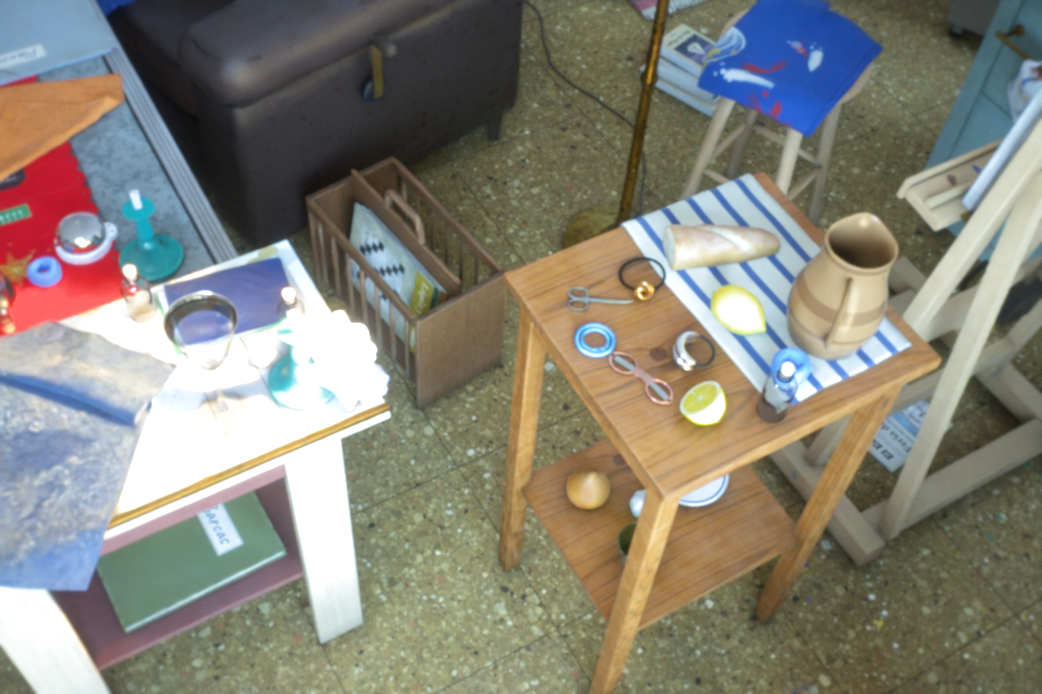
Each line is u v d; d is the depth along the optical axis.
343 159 2.552
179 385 1.652
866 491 2.421
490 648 2.167
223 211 2.584
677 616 2.227
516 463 1.941
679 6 3.380
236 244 2.731
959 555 2.342
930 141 3.089
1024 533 2.382
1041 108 1.571
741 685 2.152
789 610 2.248
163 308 1.728
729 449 1.452
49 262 1.866
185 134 2.589
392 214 2.369
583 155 2.980
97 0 2.502
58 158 2.033
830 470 1.808
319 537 1.853
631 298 1.592
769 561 2.310
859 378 1.531
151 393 1.624
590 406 1.575
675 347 1.518
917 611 2.263
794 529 1.978
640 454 1.440
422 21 2.458
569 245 2.769
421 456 2.410
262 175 2.402
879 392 1.527
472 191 2.880
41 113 2.091
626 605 1.727
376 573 2.245
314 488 1.735
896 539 2.356
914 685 2.171
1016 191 1.627
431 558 2.271
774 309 1.593
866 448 1.745
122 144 2.065
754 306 1.529
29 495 1.529
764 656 2.188
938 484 2.359
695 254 1.599
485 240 2.784
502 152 2.970
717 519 2.000
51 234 1.928
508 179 2.912
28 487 1.536
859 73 2.379
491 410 2.489
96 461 1.565
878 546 2.259
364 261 2.327
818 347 1.515
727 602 2.251
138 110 2.120
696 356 1.538
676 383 1.509
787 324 1.555
